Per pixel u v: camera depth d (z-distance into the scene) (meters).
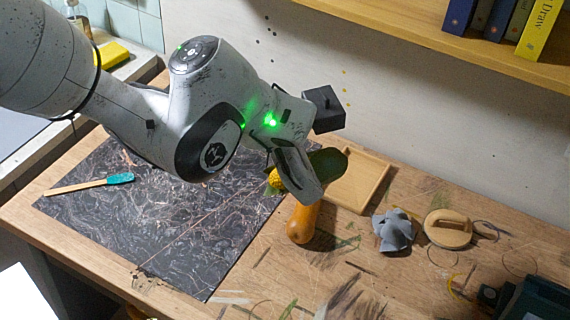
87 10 1.613
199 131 0.701
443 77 1.169
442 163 1.309
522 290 0.873
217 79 0.702
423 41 0.901
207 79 0.695
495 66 0.865
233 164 1.317
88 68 0.578
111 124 0.756
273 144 0.799
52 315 1.017
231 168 1.308
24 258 1.533
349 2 0.951
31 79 0.529
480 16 0.896
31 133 1.326
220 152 0.724
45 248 1.165
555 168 1.167
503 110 1.146
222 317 1.057
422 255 1.171
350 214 1.236
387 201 1.266
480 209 1.262
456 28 0.890
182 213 1.214
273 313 1.067
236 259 1.141
